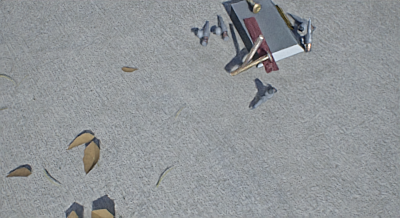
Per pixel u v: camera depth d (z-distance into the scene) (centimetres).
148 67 38.9
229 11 43.5
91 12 43.6
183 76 38.2
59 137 34.4
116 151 33.6
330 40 40.7
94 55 40.0
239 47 40.3
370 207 30.5
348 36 41.0
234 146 33.7
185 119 35.4
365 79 37.7
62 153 33.5
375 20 42.3
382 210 30.3
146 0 44.7
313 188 31.4
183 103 36.4
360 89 37.0
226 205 30.7
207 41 39.8
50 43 41.0
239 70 36.1
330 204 30.6
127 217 30.3
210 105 36.2
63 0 44.9
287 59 39.3
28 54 40.1
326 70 38.4
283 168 32.5
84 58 39.7
